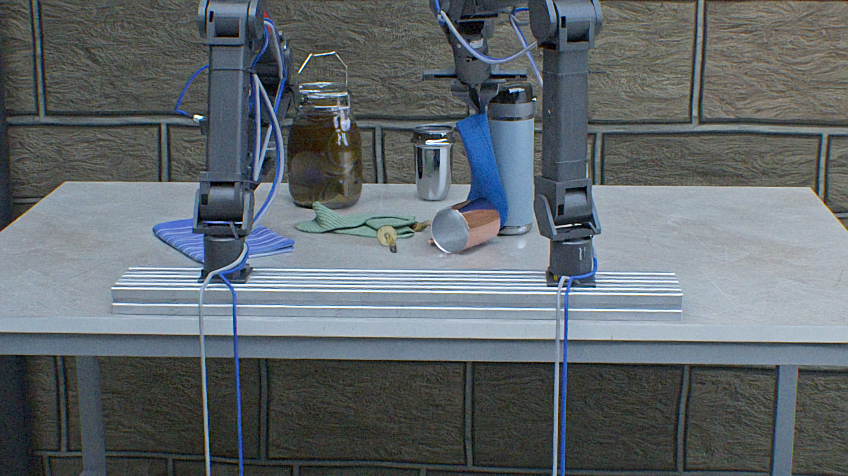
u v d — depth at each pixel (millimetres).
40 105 3195
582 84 2098
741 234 2579
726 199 2831
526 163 2544
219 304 2145
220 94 2163
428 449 3320
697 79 3057
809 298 2217
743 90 3055
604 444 3281
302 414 3325
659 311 2111
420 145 2781
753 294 2238
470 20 2312
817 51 3021
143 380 3338
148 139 3193
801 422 3228
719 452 3262
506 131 2521
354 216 2694
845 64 3023
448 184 2819
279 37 2398
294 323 2130
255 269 2235
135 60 3151
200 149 3189
